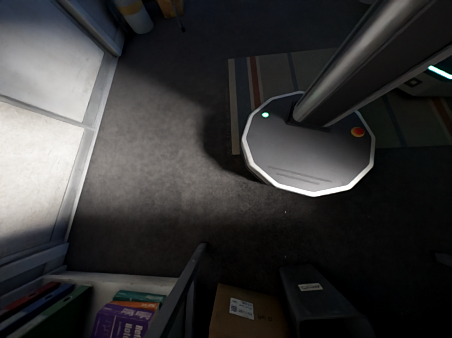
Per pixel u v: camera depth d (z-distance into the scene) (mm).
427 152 668
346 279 566
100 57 970
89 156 841
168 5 1057
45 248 645
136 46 1079
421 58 205
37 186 629
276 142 484
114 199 756
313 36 934
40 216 637
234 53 961
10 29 585
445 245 565
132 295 533
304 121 463
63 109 756
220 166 749
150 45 1067
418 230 587
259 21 1023
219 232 660
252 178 714
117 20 988
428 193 621
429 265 553
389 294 541
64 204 720
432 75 615
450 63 561
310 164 452
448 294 524
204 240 657
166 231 684
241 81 885
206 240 656
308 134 480
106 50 1009
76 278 592
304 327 474
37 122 635
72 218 746
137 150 825
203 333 563
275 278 590
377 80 256
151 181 763
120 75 1010
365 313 532
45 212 653
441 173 637
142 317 460
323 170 443
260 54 936
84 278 592
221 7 1109
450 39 177
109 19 991
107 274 650
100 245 696
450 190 616
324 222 629
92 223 731
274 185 448
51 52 713
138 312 475
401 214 609
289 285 483
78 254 695
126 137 858
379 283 553
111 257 676
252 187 702
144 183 764
